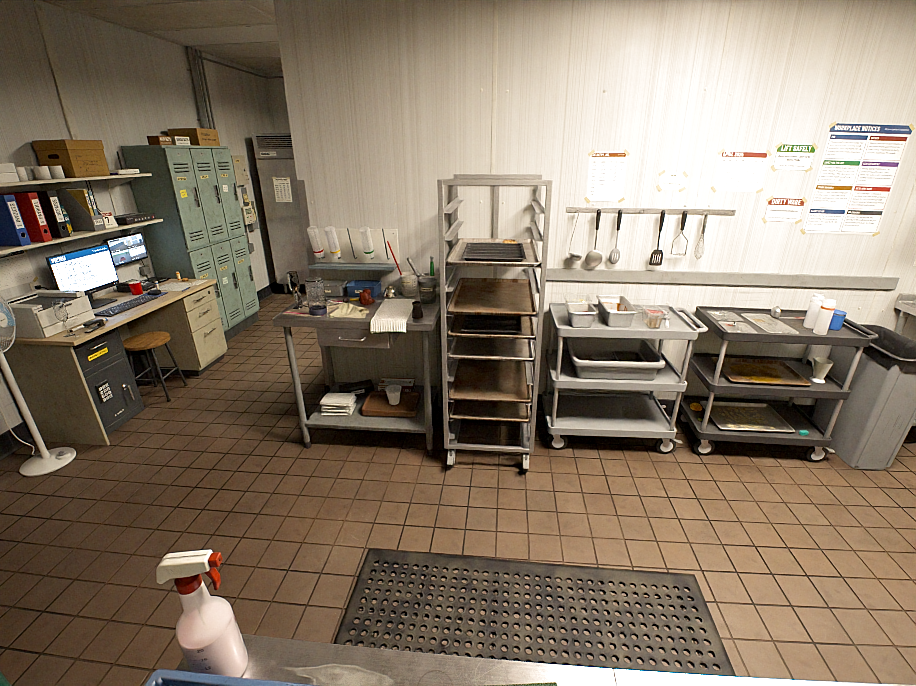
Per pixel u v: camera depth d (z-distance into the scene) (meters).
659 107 2.386
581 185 2.582
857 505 2.311
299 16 2.361
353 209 2.754
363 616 1.756
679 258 2.697
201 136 3.941
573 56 2.328
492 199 2.656
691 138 2.431
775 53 2.237
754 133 2.392
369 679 0.743
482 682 0.739
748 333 2.341
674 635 1.677
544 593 1.851
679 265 2.714
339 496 2.404
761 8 2.167
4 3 2.568
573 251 2.738
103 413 2.873
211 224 4.053
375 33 2.365
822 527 2.175
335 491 2.440
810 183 2.464
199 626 0.670
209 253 4.042
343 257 2.867
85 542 2.090
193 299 3.551
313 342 4.395
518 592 1.856
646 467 2.624
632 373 2.559
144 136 3.711
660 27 2.240
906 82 2.227
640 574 1.932
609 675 0.747
